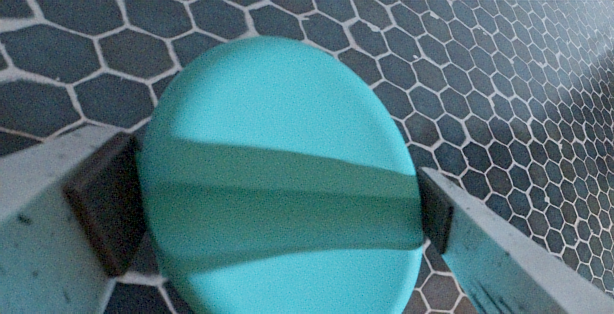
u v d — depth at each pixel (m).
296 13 0.118
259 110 0.053
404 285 0.086
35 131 0.064
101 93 0.074
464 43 0.186
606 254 0.267
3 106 0.060
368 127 0.070
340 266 0.074
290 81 0.056
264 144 0.056
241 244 0.056
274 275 0.062
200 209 0.051
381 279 0.082
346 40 0.133
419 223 0.091
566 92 0.263
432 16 0.170
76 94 0.070
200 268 0.050
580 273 0.235
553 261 0.067
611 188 0.293
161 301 0.081
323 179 0.067
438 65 0.169
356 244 0.076
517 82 0.217
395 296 0.085
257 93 0.052
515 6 0.230
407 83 0.153
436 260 0.151
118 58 0.078
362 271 0.078
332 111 0.064
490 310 0.072
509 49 0.216
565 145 0.248
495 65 0.203
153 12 0.084
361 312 0.078
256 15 0.107
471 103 0.182
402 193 0.081
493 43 0.205
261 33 0.108
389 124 0.074
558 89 0.254
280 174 0.060
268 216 0.061
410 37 0.158
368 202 0.077
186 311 0.085
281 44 0.053
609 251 0.271
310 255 0.068
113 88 0.077
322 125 0.063
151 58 0.084
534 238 0.204
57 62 0.067
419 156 0.152
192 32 0.092
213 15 0.097
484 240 0.069
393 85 0.147
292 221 0.066
